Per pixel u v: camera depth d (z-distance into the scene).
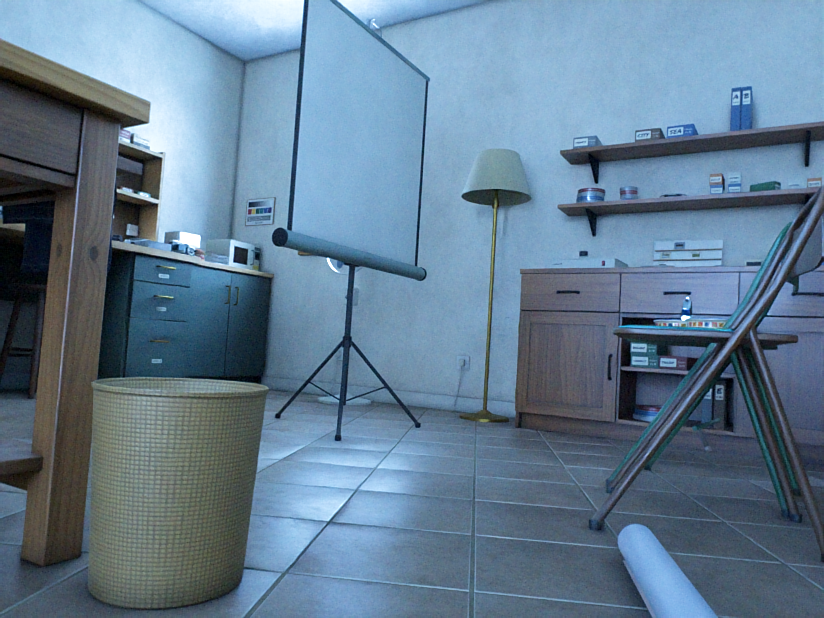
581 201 3.352
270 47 4.761
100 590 0.864
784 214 3.024
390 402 4.058
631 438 2.921
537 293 3.151
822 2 3.017
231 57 4.923
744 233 3.105
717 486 1.957
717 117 3.213
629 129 3.436
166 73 4.409
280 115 4.793
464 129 3.963
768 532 1.446
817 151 2.976
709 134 3.017
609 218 3.451
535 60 3.755
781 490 1.617
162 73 4.381
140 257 3.567
